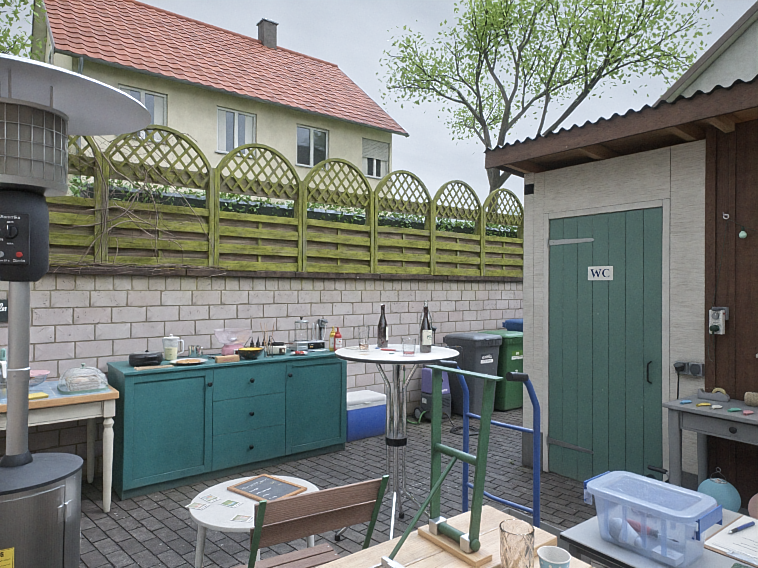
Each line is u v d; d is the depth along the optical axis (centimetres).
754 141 304.1
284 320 490.0
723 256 315.6
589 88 1433.7
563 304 400.3
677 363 328.5
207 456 386.4
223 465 393.7
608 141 338.2
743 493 307.1
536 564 131.4
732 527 156.9
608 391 371.7
